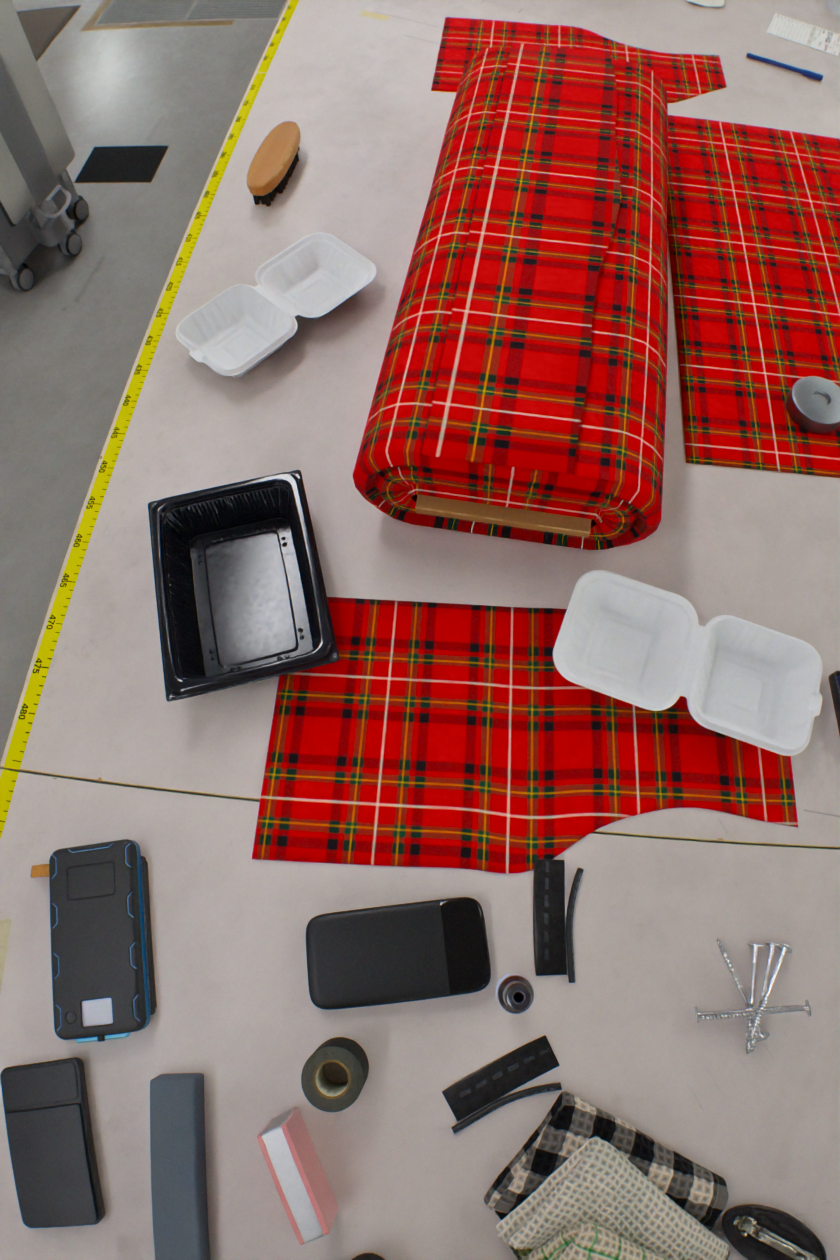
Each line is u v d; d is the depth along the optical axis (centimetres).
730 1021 60.4
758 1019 57.8
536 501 72.4
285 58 120.8
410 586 77.7
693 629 72.4
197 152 247.6
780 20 131.1
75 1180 52.5
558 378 71.4
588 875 65.7
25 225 207.7
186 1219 51.1
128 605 76.4
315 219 101.8
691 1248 49.8
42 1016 59.6
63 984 58.6
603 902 64.7
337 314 94.0
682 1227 50.3
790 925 63.8
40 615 172.2
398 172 106.5
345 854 66.1
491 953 62.8
